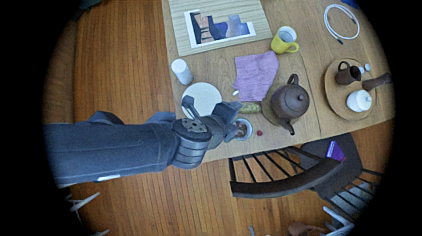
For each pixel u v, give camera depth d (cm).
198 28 69.2
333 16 71.5
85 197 131.6
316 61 68.5
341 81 60.3
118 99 142.4
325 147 93.6
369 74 64.9
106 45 148.8
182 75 56.5
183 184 134.1
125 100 142.3
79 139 14.9
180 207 131.8
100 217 129.5
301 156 93.4
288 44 59.7
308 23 70.7
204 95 65.7
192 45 68.2
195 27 69.2
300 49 69.1
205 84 65.3
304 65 68.4
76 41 149.9
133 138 18.6
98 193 130.6
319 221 129.9
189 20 69.7
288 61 68.3
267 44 69.2
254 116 65.5
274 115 64.6
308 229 121.7
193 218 131.2
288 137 64.6
